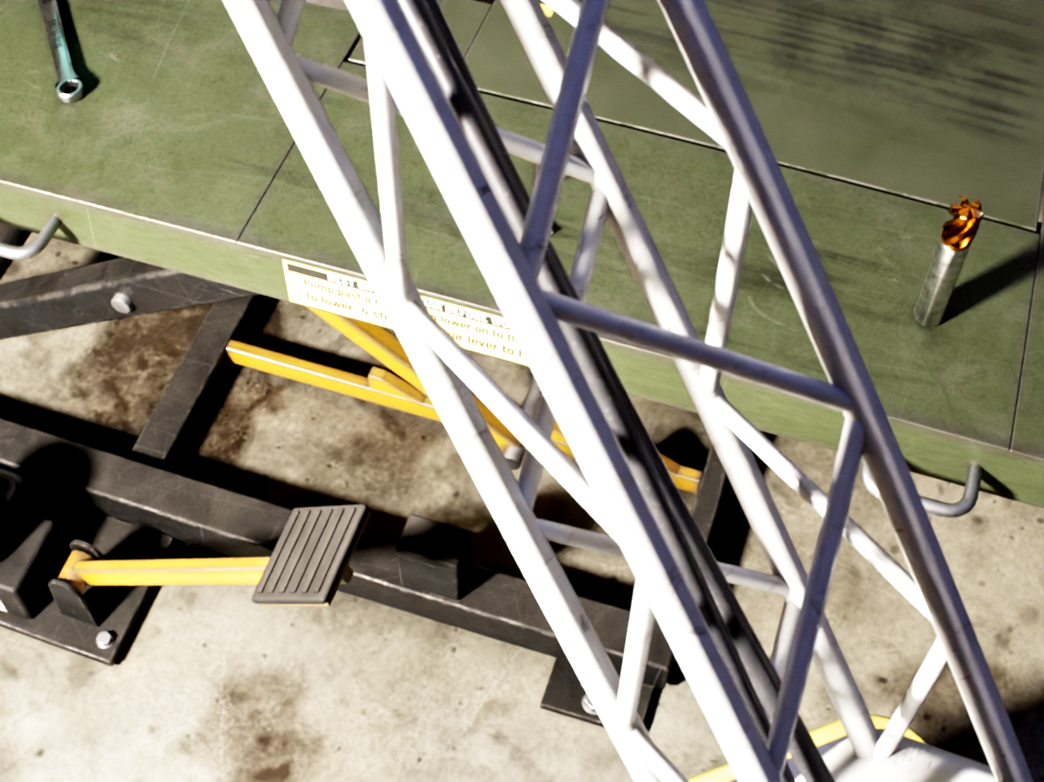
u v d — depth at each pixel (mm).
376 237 440
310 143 431
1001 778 461
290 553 1182
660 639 1375
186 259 1047
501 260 367
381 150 393
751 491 506
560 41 1130
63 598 1387
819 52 1128
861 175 1053
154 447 1516
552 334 375
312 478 1544
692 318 976
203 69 1110
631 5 1156
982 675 449
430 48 392
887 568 459
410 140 1067
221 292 1221
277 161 1054
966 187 1049
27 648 1426
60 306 1328
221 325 1608
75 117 1081
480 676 1418
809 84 1107
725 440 501
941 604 440
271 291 1045
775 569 517
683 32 392
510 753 1373
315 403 1598
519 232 406
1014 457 923
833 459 1564
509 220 407
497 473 462
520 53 1122
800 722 473
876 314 980
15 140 1067
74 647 1408
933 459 953
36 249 1042
